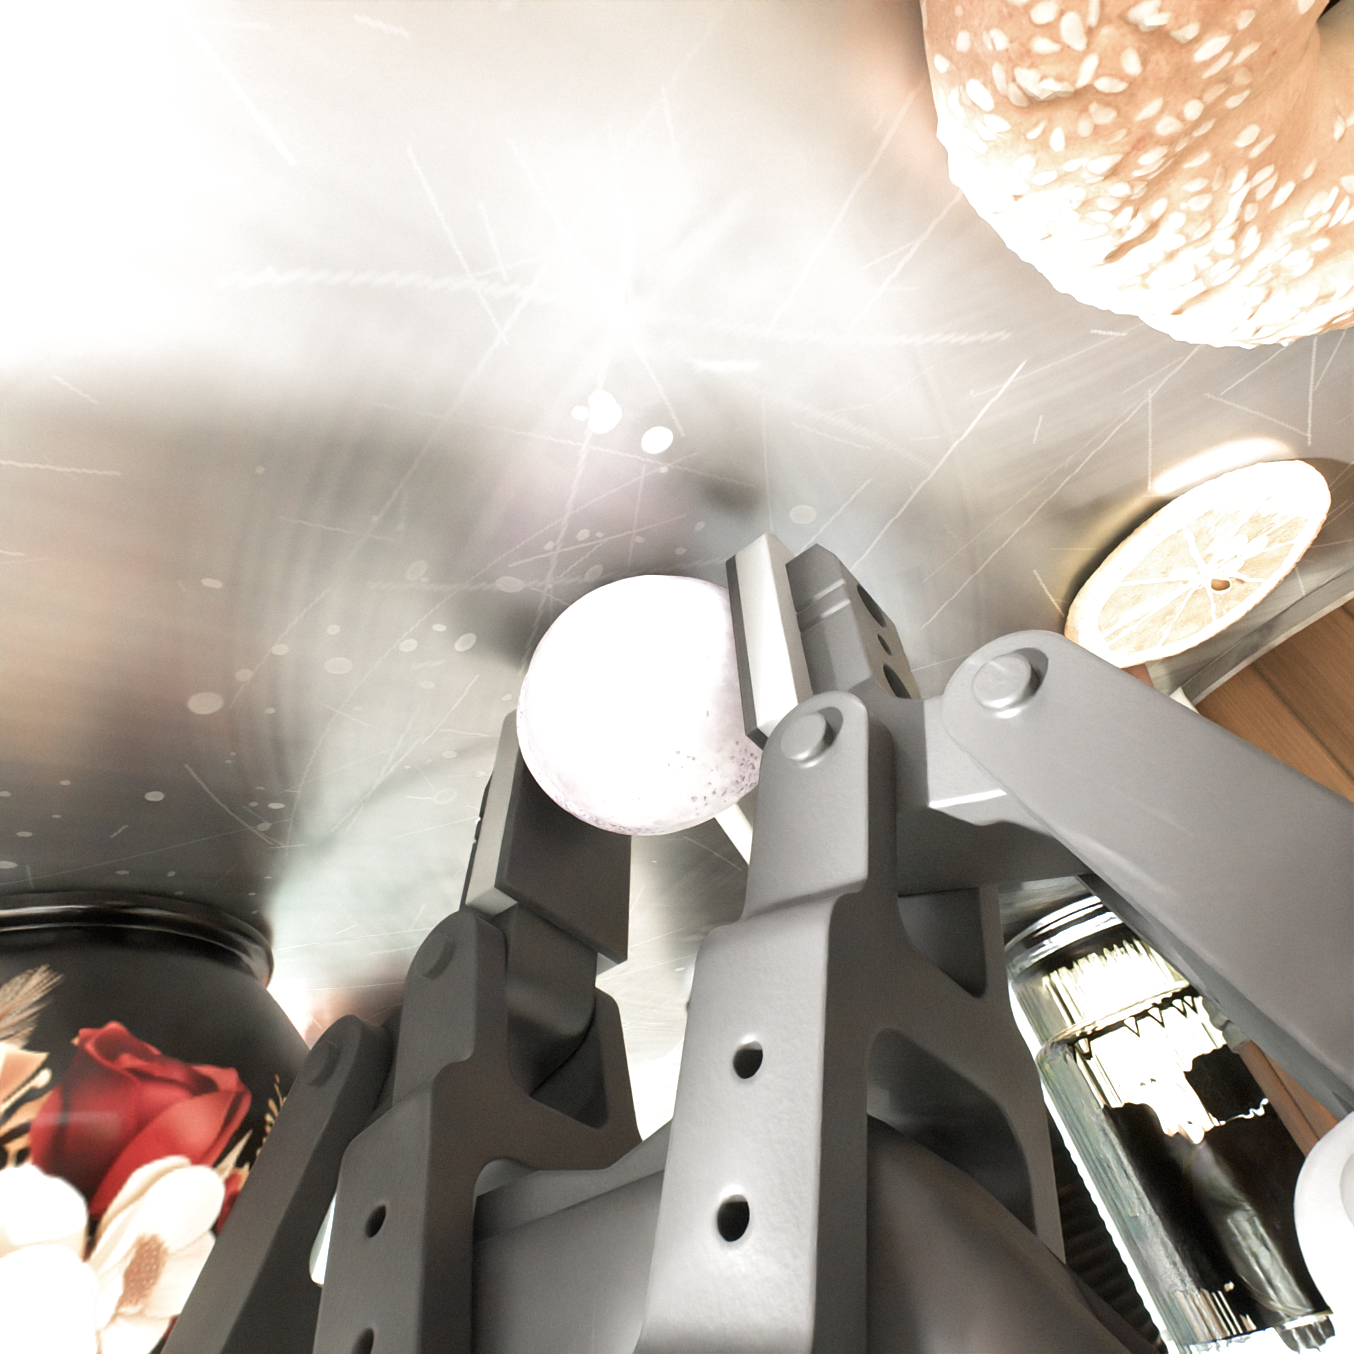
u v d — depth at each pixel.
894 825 0.074
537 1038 0.101
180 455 0.093
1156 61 0.065
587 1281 0.062
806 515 0.128
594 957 0.112
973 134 0.076
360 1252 0.071
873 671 0.090
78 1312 0.108
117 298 0.079
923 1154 0.058
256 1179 0.096
